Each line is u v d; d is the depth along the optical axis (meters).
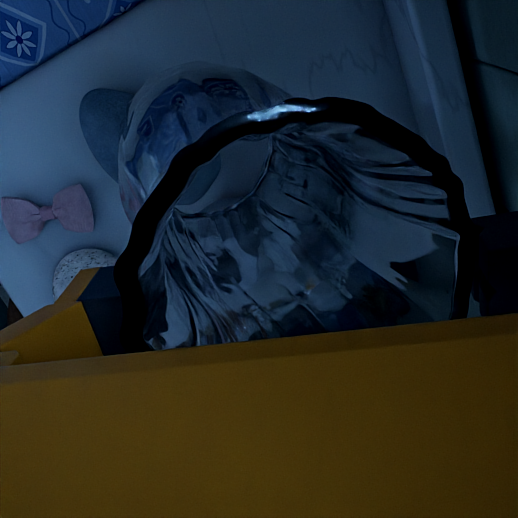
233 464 0.053
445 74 0.299
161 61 0.370
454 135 0.314
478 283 0.111
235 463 0.053
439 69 0.298
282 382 0.062
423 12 0.286
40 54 0.362
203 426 0.058
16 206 0.402
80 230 0.410
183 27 0.360
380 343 0.065
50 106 0.384
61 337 0.107
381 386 0.058
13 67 0.365
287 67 0.371
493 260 0.097
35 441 0.061
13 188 0.412
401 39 0.332
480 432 0.051
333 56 0.367
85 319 0.111
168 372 0.068
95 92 0.351
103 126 0.346
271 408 0.059
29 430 0.063
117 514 0.051
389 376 0.059
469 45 0.303
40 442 0.061
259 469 0.052
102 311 0.111
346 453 0.052
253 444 0.055
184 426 0.059
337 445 0.053
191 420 0.060
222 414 0.059
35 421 0.064
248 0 0.353
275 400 0.060
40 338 0.103
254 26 0.360
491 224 0.105
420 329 0.067
